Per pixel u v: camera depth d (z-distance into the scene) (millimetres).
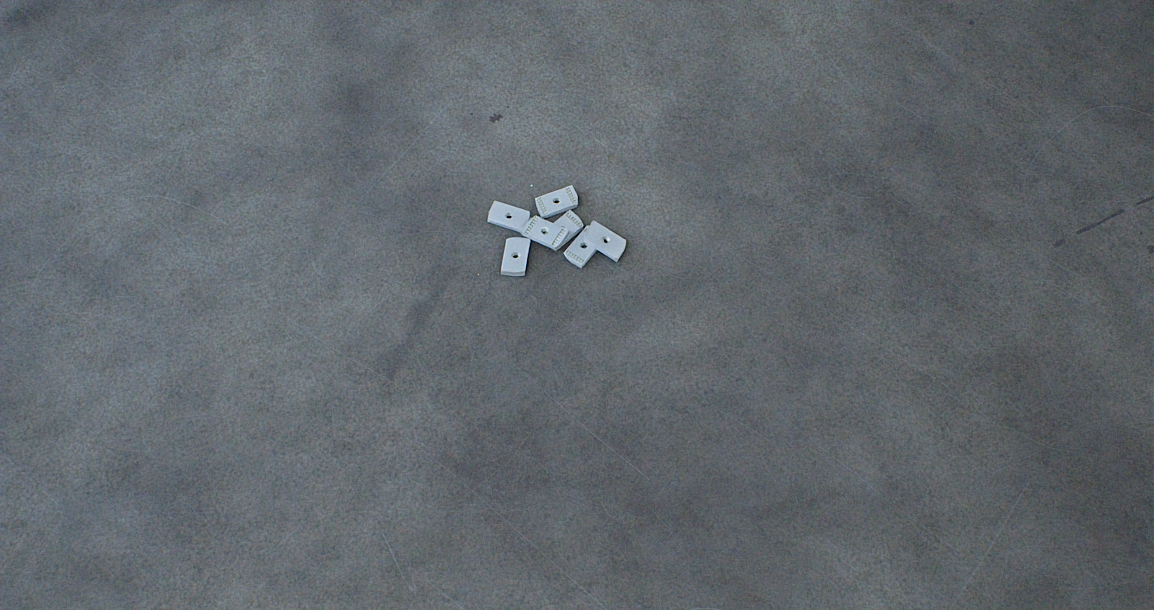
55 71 1503
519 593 1252
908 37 1514
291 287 1387
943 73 1493
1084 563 1260
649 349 1355
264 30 1525
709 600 1248
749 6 1533
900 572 1257
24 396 1339
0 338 1366
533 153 1453
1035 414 1322
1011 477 1295
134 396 1338
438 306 1377
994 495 1288
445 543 1272
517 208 1418
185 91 1491
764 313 1371
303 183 1440
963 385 1336
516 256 1401
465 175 1442
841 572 1258
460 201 1429
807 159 1447
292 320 1372
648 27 1522
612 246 1396
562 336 1362
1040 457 1304
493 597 1251
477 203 1428
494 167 1446
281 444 1315
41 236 1415
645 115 1473
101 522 1284
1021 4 1532
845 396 1332
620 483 1296
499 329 1366
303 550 1271
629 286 1385
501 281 1389
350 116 1475
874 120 1467
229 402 1334
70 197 1435
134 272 1396
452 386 1340
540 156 1452
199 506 1290
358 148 1458
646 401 1331
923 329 1362
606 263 1396
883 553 1265
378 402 1333
